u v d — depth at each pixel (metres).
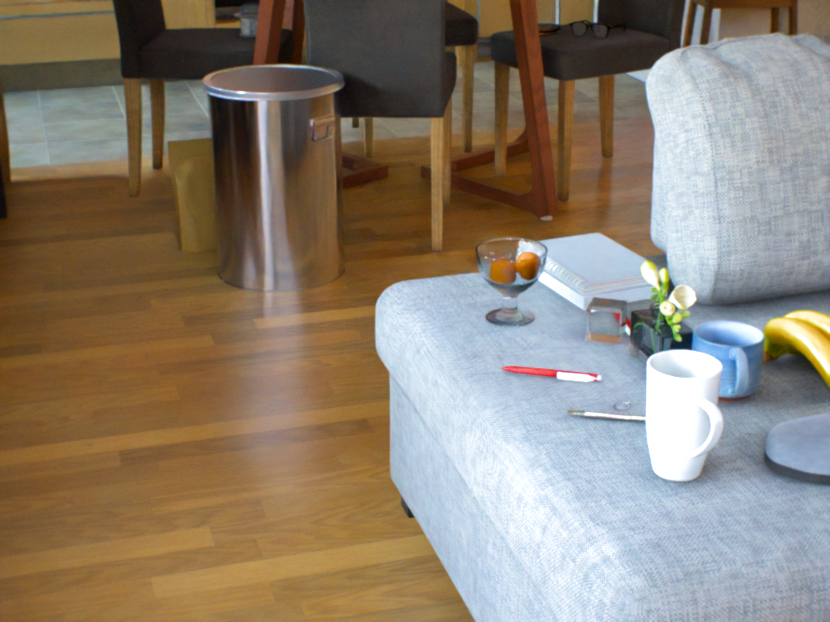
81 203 4.132
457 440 1.852
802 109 2.070
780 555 1.450
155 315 3.265
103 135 4.921
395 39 3.477
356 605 2.115
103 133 4.949
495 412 1.782
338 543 2.287
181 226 3.677
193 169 3.630
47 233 3.861
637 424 1.736
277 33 3.859
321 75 3.403
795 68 2.104
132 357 3.028
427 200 4.139
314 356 3.027
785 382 1.851
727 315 2.083
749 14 5.083
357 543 2.286
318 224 3.381
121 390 2.865
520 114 5.186
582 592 1.456
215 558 2.245
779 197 2.043
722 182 2.031
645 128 4.968
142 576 2.196
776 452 1.594
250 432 2.677
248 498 2.432
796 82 2.088
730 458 1.647
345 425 2.703
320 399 2.817
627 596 1.402
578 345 1.978
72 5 5.494
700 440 1.561
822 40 2.205
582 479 1.600
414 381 2.043
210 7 5.651
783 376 1.870
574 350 1.960
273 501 2.421
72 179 4.381
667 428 1.557
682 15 4.132
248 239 3.365
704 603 1.408
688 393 1.532
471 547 1.952
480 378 1.875
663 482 1.592
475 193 4.145
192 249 3.699
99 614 2.096
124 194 4.219
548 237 3.799
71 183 4.338
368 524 2.344
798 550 1.457
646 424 1.594
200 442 2.638
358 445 2.622
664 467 1.585
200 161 3.639
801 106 2.072
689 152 2.057
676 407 1.541
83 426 2.707
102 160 4.598
